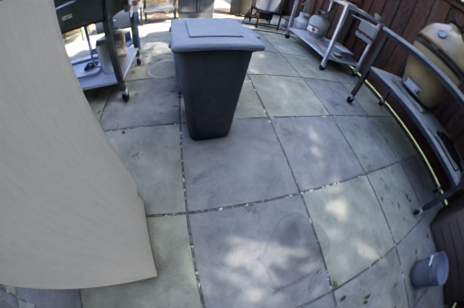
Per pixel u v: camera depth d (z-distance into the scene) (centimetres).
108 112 107.7
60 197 19.9
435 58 60.3
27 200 12.0
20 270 6.2
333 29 246.6
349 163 108.0
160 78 136.7
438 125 89.2
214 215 78.8
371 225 81.2
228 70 67.8
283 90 146.7
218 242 71.4
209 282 60.1
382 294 53.7
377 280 59.9
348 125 133.0
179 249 67.0
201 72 65.2
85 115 34.1
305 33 227.3
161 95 123.6
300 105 137.3
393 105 172.4
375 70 114.6
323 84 168.2
